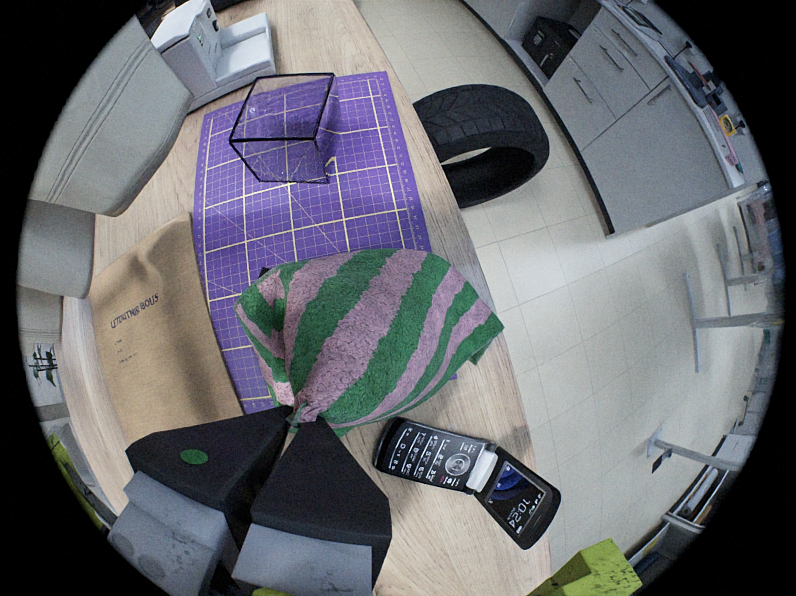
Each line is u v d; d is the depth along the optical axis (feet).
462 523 0.799
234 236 0.828
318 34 0.953
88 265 0.435
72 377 0.681
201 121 0.866
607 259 4.266
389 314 0.467
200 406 0.748
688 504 3.333
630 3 1.583
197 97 0.797
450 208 0.903
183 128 0.857
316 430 0.261
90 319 0.737
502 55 4.603
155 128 0.316
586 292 4.158
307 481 0.165
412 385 0.474
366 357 0.368
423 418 0.831
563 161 4.388
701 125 1.503
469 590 0.756
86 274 0.433
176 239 0.793
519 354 3.958
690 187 2.185
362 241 0.860
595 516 3.772
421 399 0.634
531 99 4.500
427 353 0.524
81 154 0.189
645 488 3.919
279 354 0.565
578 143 4.002
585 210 4.319
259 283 0.593
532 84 4.553
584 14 2.943
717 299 4.640
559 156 4.391
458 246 0.892
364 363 0.359
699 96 1.346
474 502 0.811
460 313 0.748
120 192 0.336
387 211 0.875
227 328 0.798
